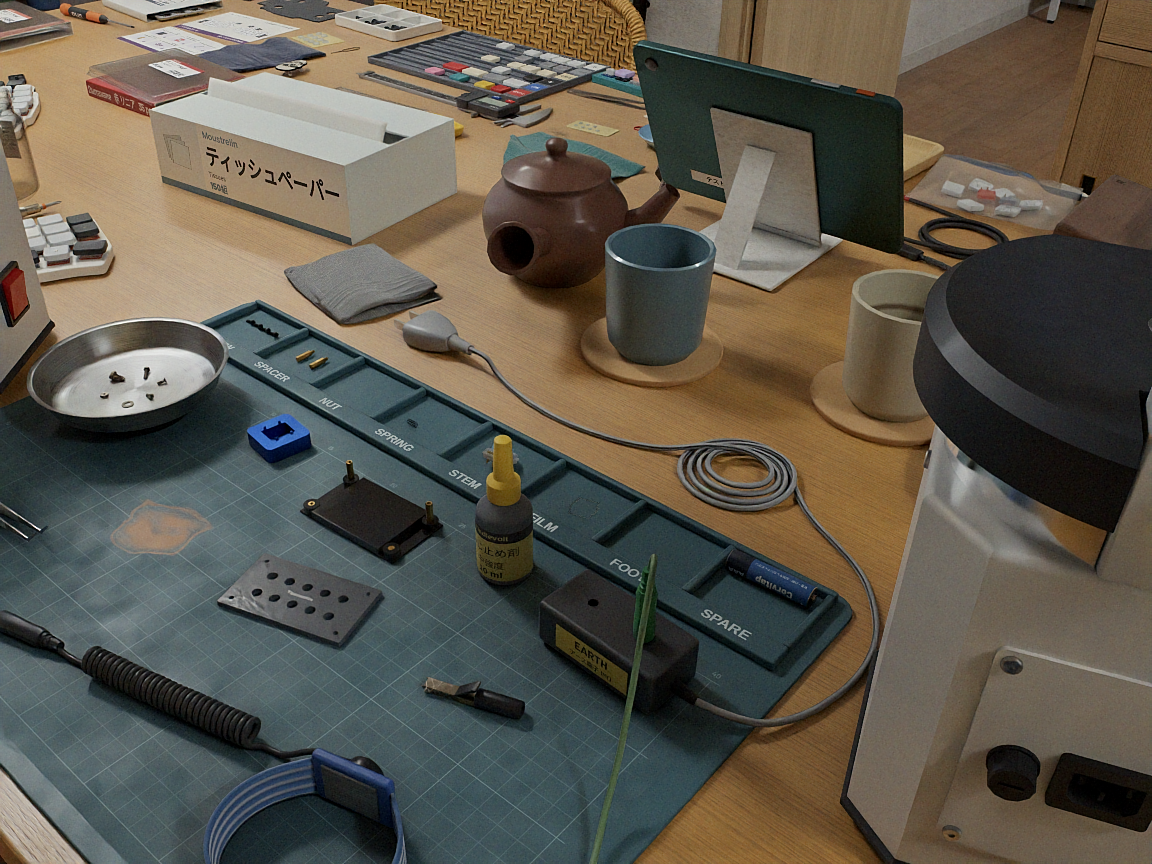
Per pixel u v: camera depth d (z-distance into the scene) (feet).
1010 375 0.946
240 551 1.714
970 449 0.981
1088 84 5.839
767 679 1.515
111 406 1.970
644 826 1.316
